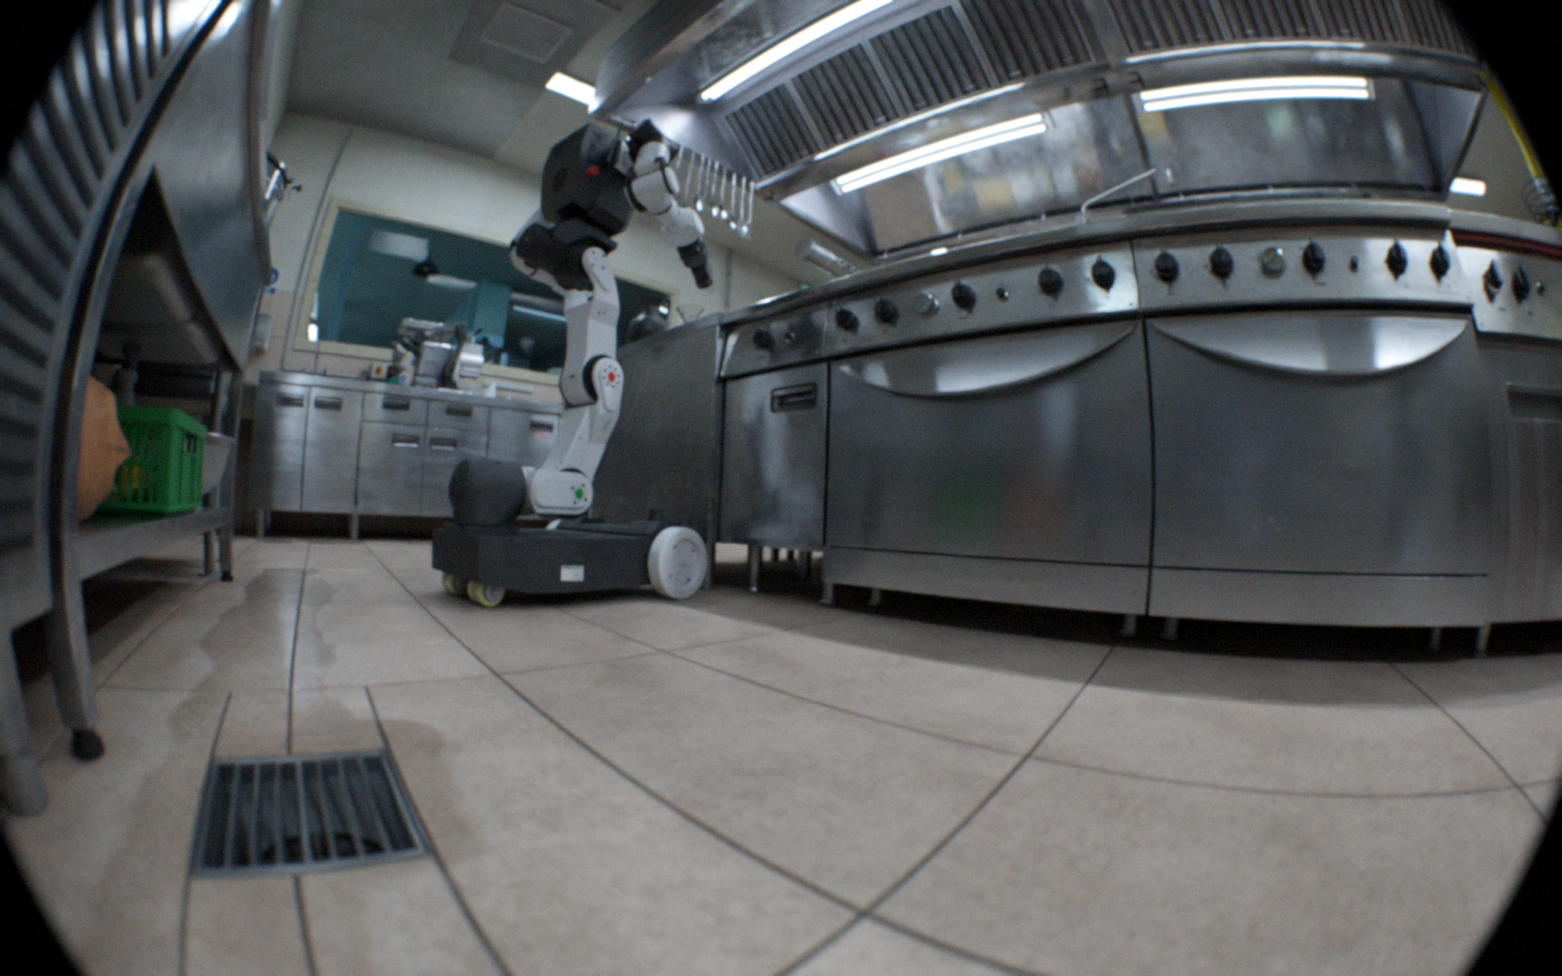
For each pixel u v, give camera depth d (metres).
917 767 0.499
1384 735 0.316
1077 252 0.972
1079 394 0.987
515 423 3.156
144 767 0.203
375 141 2.704
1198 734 0.484
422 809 0.335
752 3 1.467
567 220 1.367
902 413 1.279
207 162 0.345
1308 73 0.943
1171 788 0.379
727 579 2.016
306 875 0.206
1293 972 0.116
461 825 0.328
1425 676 0.407
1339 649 0.678
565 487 1.390
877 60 2.031
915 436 1.254
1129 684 0.708
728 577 2.078
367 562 1.696
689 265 1.622
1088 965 0.196
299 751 0.356
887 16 1.828
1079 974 0.191
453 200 3.262
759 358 1.580
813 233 4.937
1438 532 0.441
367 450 2.477
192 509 0.634
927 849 0.350
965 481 1.163
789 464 1.508
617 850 0.337
